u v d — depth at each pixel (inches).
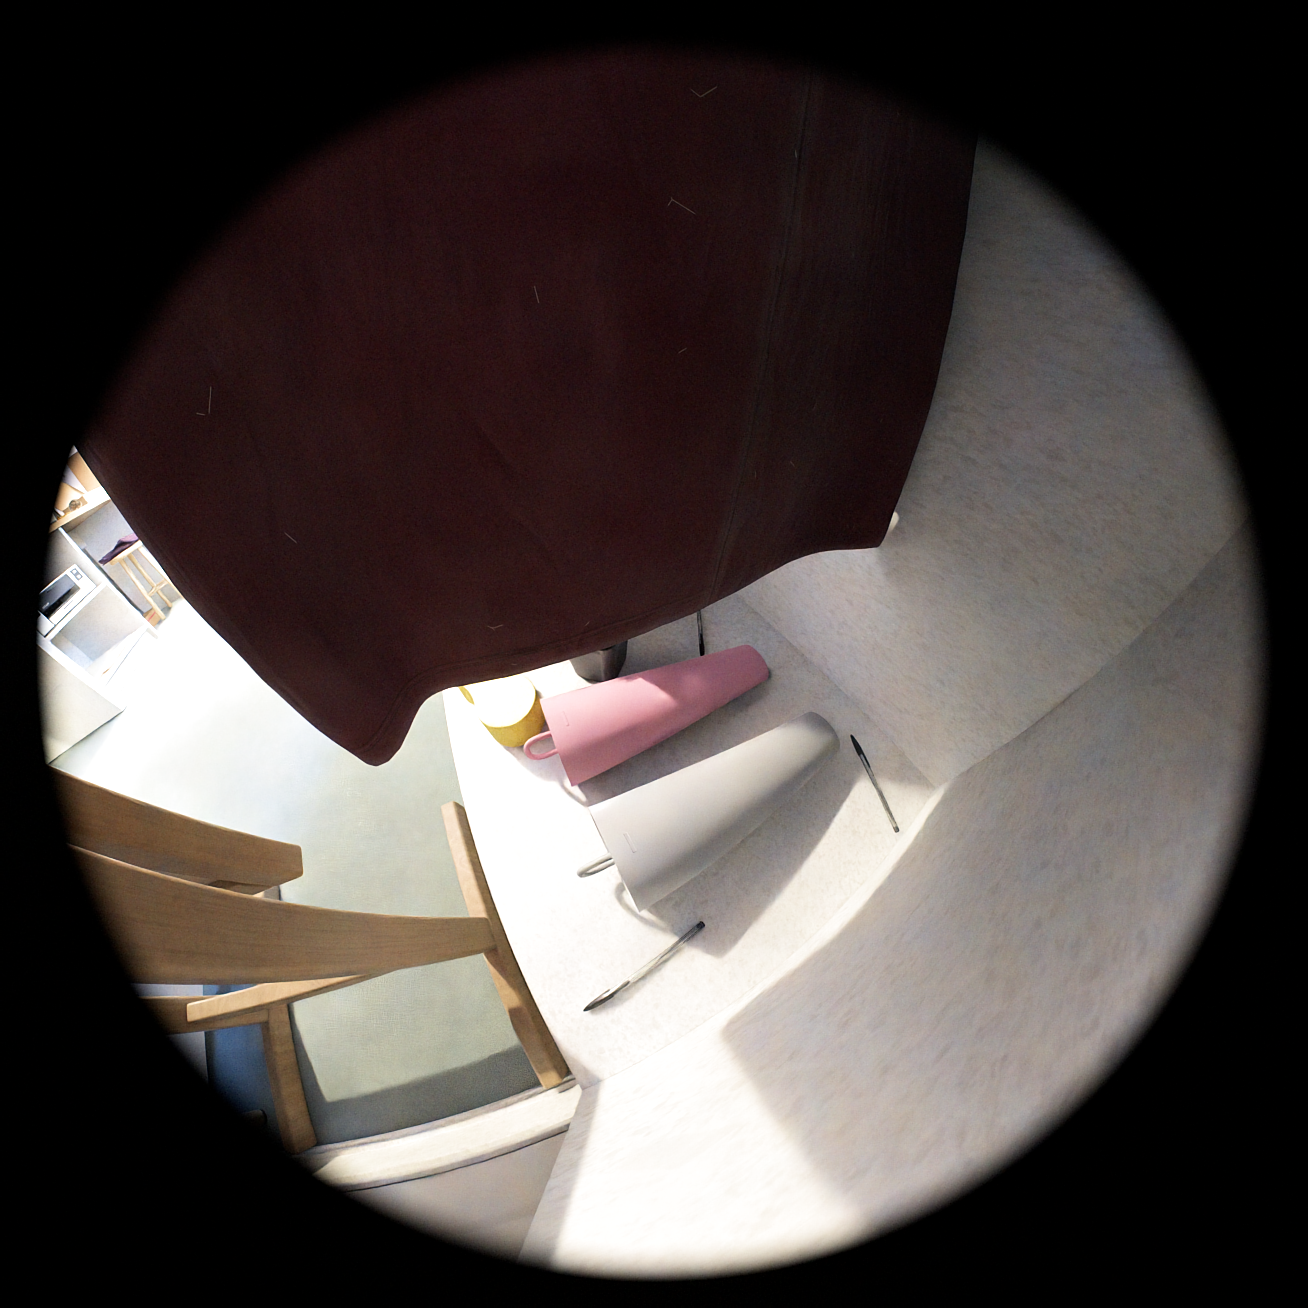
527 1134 5.49
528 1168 3.87
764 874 12.03
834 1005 5.26
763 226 2.47
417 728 21.94
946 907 5.57
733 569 8.75
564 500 4.72
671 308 3.07
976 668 10.79
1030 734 8.48
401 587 4.70
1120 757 3.44
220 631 2.55
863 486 9.82
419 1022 9.53
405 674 5.83
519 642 6.66
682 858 10.35
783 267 3.09
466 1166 3.92
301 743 19.67
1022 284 3.63
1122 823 2.52
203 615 2.31
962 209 2.82
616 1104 5.01
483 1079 8.22
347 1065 6.75
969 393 7.00
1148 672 3.68
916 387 6.98
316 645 3.71
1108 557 5.10
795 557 11.06
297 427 2.35
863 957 6.42
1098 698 5.43
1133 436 3.25
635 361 3.49
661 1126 3.66
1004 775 8.31
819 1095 2.88
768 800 12.29
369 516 3.70
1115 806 2.90
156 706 18.76
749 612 23.35
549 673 19.16
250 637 2.81
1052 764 5.92
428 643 5.81
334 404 2.46
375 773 19.07
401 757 20.19
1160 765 2.29
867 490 9.94
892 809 13.58
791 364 4.75
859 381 6.86
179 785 14.00
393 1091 6.61
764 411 5.23
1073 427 4.67
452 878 15.30
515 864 12.02
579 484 4.61
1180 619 3.05
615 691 14.98
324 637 3.83
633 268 2.53
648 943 10.23
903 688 14.67
